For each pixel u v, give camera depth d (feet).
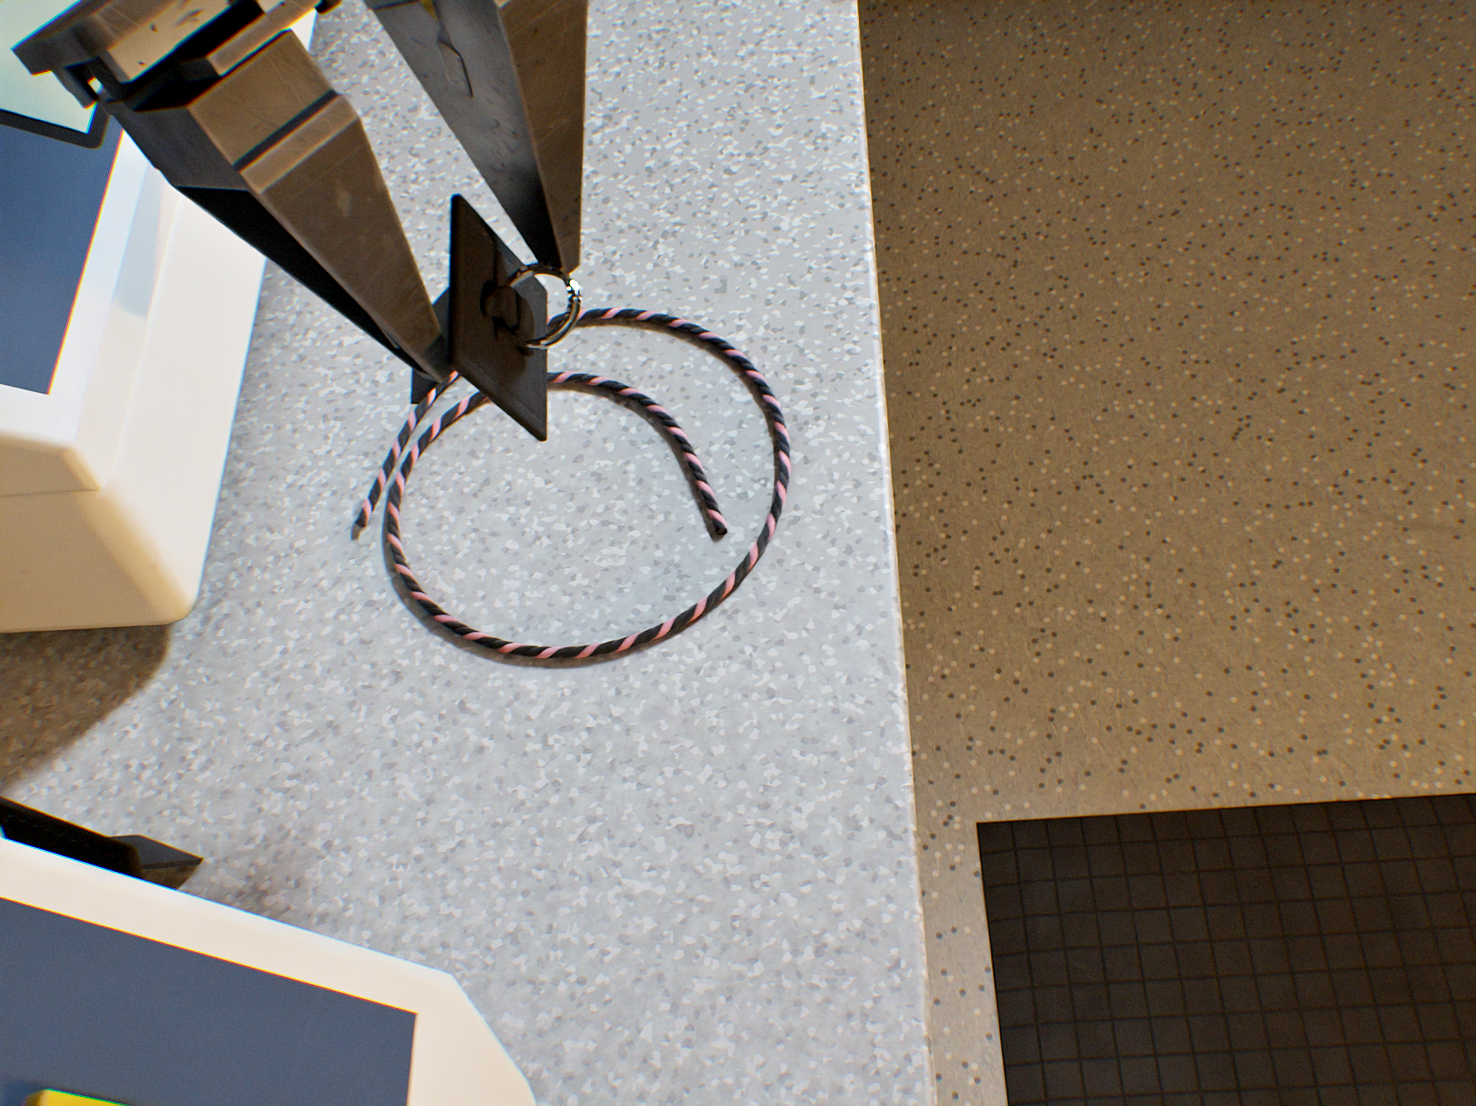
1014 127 6.158
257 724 1.579
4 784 1.566
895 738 1.516
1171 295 5.650
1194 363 5.481
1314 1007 4.256
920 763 4.765
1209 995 4.295
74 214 1.473
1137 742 4.745
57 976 0.697
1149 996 4.307
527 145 1.163
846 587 1.610
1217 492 5.193
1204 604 4.976
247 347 1.780
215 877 1.495
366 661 1.608
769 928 1.426
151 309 1.537
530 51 1.088
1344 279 5.626
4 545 1.472
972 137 6.147
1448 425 5.261
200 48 0.998
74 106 1.533
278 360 1.833
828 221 1.880
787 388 1.752
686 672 1.572
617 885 1.459
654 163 1.955
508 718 1.561
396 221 1.095
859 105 1.982
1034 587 5.057
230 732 1.577
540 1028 1.394
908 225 5.929
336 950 0.813
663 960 1.418
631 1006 1.398
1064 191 5.958
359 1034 0.800
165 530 1.534
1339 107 6.077
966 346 5.600
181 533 1.571
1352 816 4.550
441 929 1.450
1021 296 5.702
